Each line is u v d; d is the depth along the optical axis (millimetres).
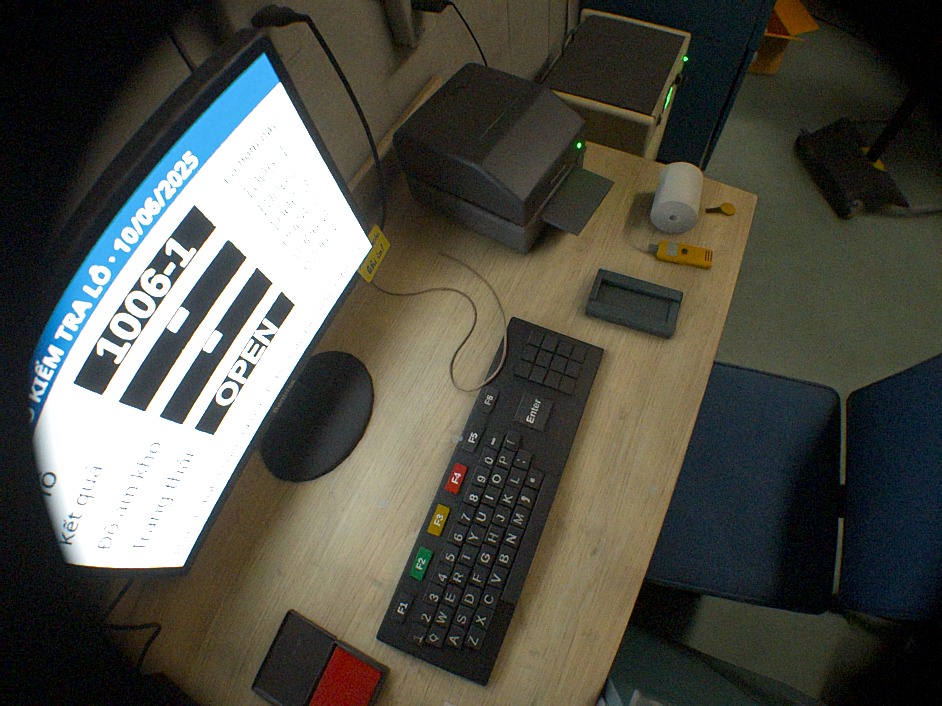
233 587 495
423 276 639
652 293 591
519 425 535
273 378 437
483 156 522
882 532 634
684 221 613
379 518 520
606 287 606
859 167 1465
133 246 252
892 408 684
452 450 545
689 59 1224
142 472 317
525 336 575
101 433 271
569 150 572
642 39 977
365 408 561
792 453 800
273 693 448
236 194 314
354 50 535
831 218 1552
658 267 625
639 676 516
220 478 410
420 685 452
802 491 776
